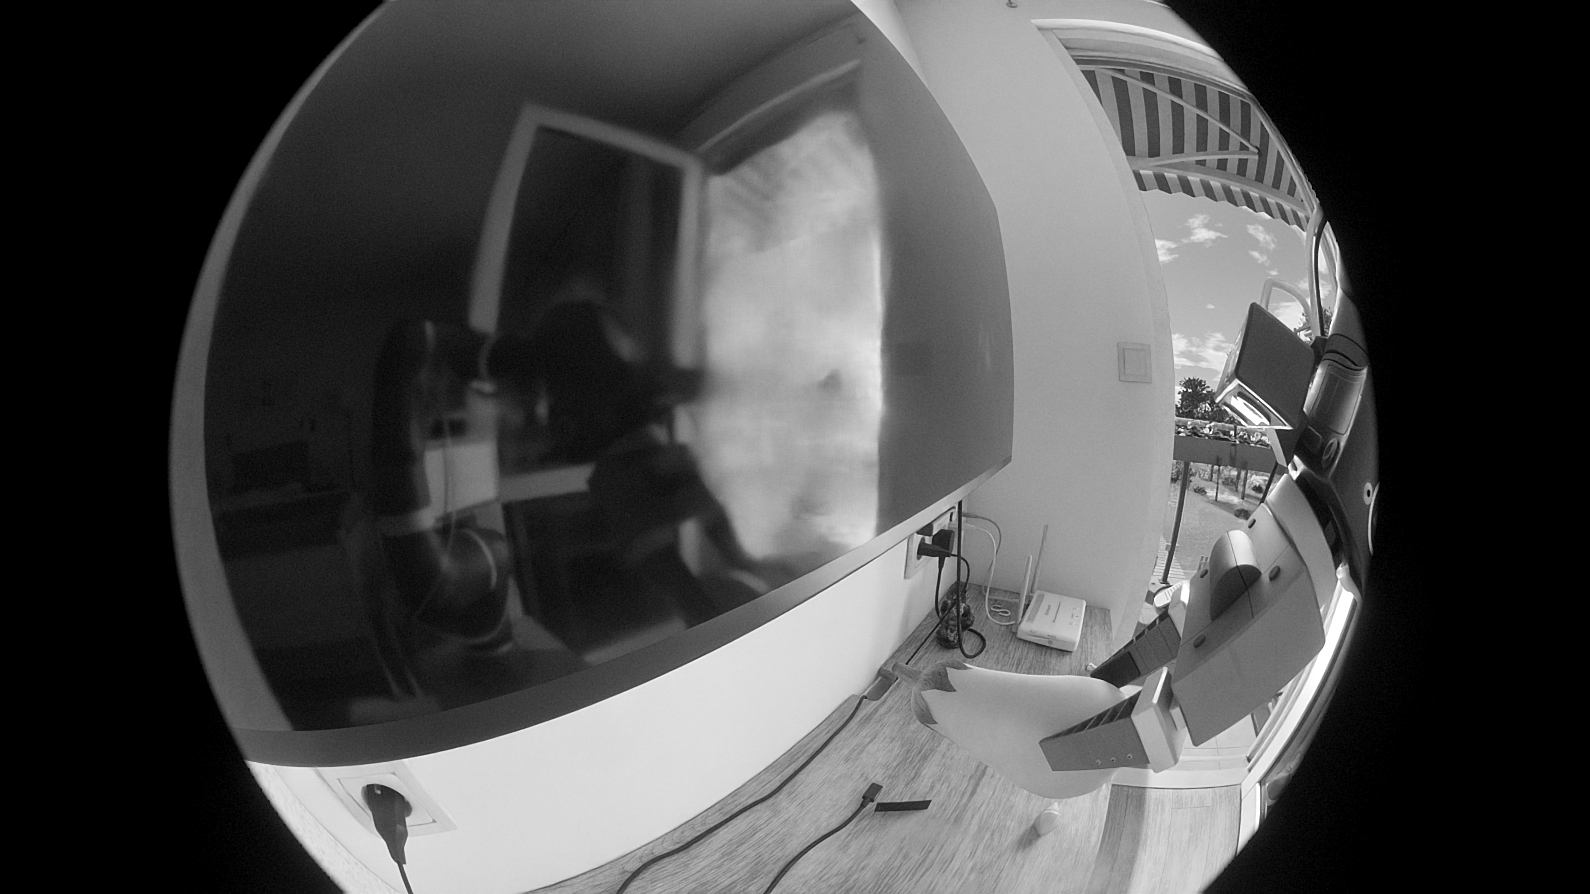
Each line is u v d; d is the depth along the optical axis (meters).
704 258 0.104
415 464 0.054
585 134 0.067
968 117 0.620
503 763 0.146
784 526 0.143
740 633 0.131
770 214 0.121
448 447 0.060
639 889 0.166
